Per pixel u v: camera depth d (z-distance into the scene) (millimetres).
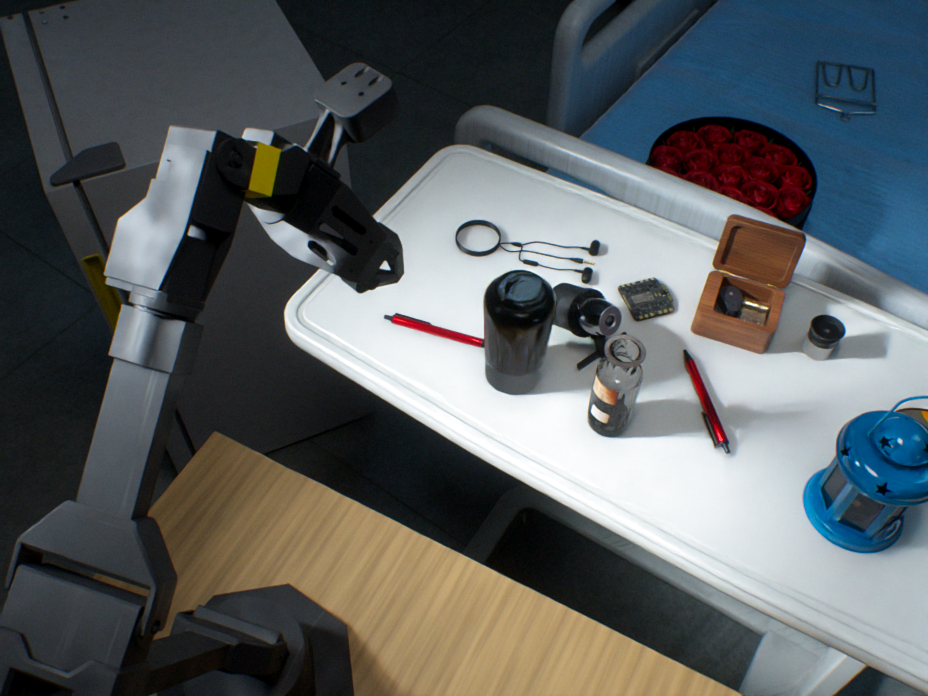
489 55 2928
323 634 985
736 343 1043
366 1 3117
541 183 1221
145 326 564
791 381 1019
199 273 578
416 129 2697
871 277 1112
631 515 913
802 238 1003
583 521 1794
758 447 965
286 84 1430
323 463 1992
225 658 795
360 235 654
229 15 1547
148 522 576
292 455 2004
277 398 1860
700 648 1745
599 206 1195
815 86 1809
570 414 990
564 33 1587
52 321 2235
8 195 2511
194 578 1033
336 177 647
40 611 565
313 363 1825
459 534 1889
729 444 968
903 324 1069
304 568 1042
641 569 1844
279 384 1828
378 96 621
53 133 1353
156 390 567
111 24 1529
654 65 1875
